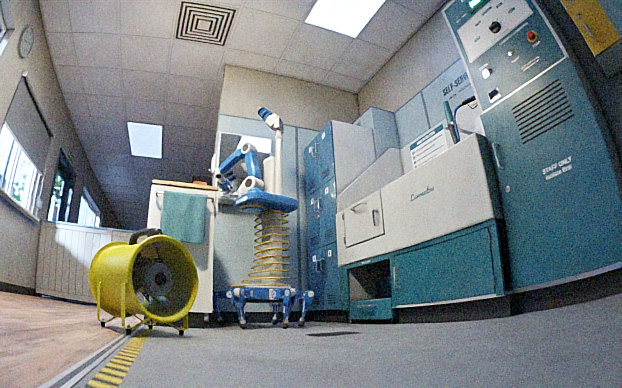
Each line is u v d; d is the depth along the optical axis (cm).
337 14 284.6
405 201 185.6
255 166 246.2
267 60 349.2
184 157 570.8
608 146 83.3
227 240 290.5
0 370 24.0
